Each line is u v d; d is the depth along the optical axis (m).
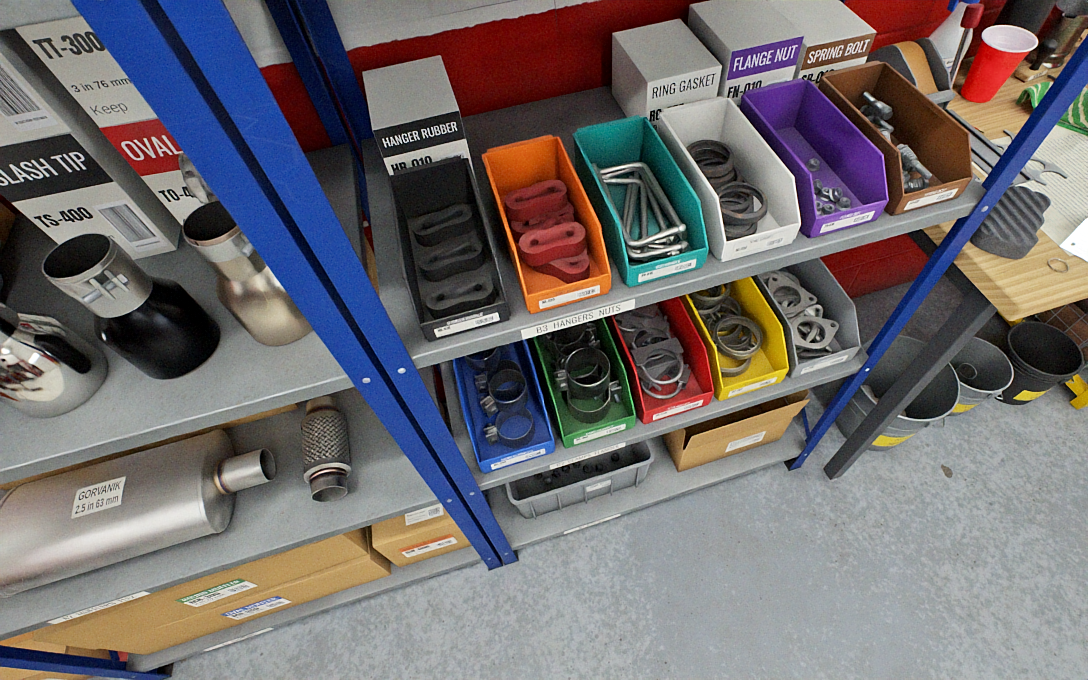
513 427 1.144
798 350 1.185
